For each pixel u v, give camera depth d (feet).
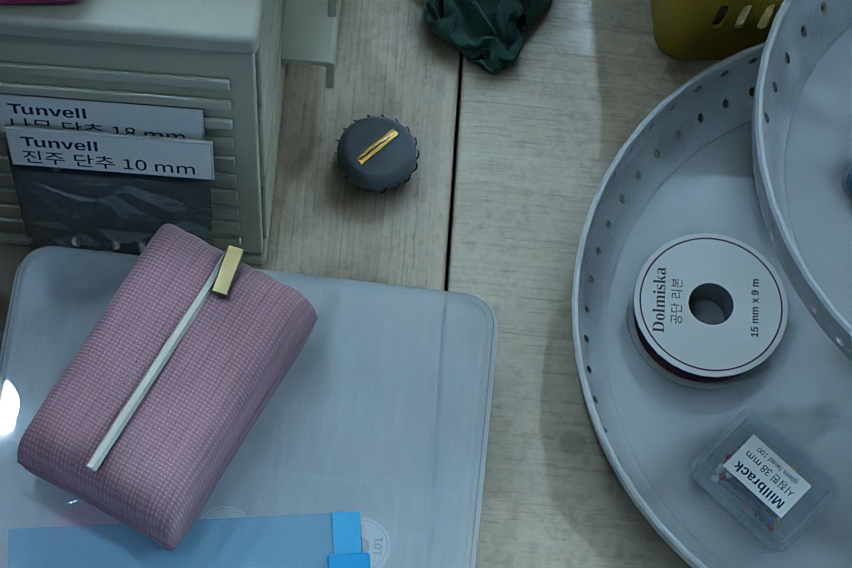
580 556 2.592
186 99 2.218
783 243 1.960
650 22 2.836
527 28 2.831
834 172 2.128
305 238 2.727
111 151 2.318
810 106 2.152
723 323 2.610
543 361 2.675
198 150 2.300
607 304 2.677
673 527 2.572
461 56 2.878
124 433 2.183
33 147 2.324
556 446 2.638
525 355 2.677
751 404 2.638
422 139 2.775
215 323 2.217
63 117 2.281
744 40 2.750
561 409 2.654
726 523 2.587
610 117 2.789
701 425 2.628
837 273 2.092
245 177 2.432
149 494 2.174
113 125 2.288
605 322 2.668
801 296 1.995
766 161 2.103
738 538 2.581
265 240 2.692
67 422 2.188
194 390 2.198
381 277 2.710
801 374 2.652
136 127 2.288
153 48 2.112
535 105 2.793
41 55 2.151
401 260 2.718
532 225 2.736
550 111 2.790
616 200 2.684
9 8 2.072
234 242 2.634
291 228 2.731
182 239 2.258
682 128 2.725
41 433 2.195
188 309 2.217
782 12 2.033
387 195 2.748
